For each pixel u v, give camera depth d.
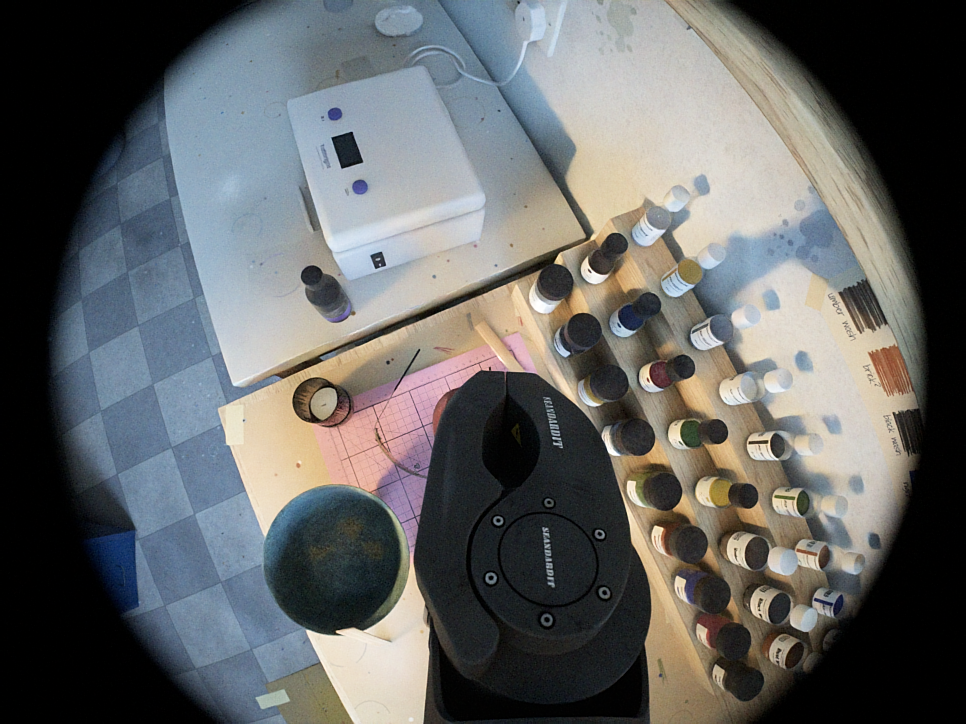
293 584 0.387
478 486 0.119
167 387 1.287
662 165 0.409
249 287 0.508
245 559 1.209
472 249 0.553
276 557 0.378
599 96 0.445
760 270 0.352
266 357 0.493
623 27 0.360
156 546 1.177
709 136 0.338
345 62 0.601
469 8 0.607
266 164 0.547
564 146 0.561
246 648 1.149
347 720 1.134
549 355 0.496
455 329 0.527
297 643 1.174
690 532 0.400
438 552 0.101
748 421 0.402
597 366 0.491
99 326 1.295
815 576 0.375
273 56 0.591
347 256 0.459
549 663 0.091
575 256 0.468
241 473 0.462
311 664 1.164
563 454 0.131
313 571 0.416
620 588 0.095
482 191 0.458
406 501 0.474
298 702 1.128
